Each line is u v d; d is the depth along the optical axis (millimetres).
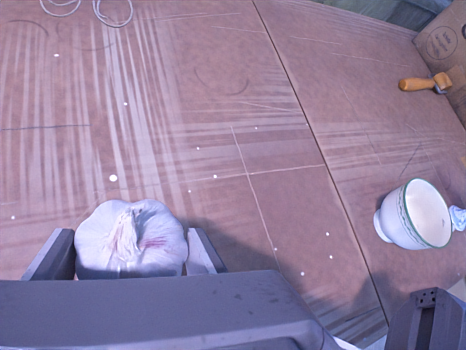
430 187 313
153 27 331
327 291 275
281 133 338
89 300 62
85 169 235
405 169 405
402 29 643
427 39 591
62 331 52
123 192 240
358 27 542
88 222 114
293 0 486
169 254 117
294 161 327
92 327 55
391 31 606
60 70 263
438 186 424
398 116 458
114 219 113
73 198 223
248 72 360
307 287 268
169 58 320
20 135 225
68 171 229
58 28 281
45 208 211
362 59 490
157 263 113
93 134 250
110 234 104
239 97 336
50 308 57
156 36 327
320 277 278
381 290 300
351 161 365
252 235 269
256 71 366
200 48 345
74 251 120
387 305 295
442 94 577
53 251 99
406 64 561
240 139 311
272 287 78
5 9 265
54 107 246
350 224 324
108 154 248
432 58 588
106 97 270
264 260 263
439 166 449
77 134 245
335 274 286
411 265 333
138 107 279
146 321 60
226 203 272
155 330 58
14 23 263
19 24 265
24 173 215
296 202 304
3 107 228
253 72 363
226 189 279
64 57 270
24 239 197
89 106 260
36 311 56
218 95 325
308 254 284
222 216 265
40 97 244
